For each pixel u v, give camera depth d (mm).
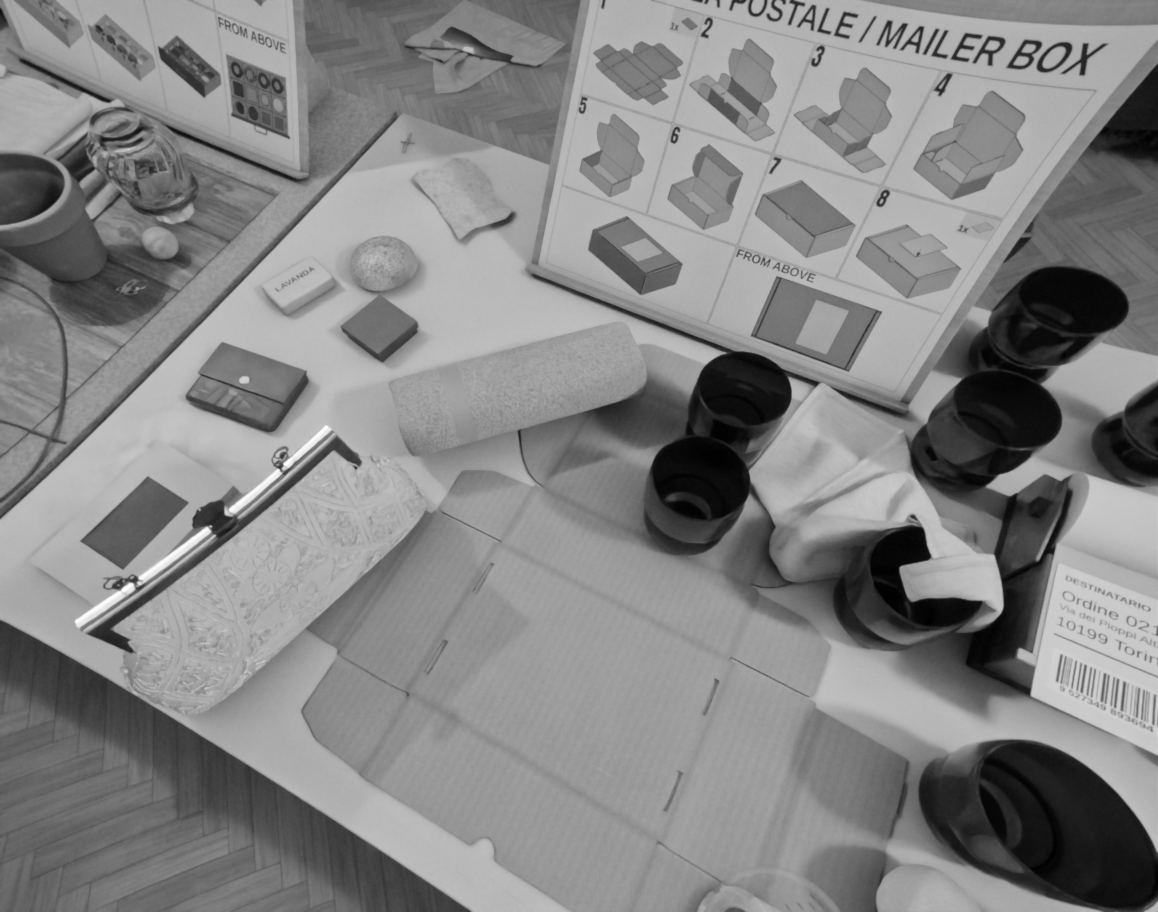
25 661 1374
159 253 815
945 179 610
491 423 651
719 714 582
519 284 812
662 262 748
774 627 614
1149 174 1887
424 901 1170
